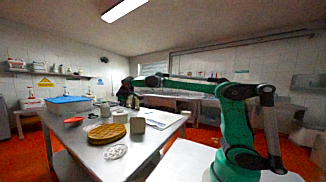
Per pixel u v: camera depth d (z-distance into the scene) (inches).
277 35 63.23
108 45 100.65
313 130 53.64
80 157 13.69
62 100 32.57
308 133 54.69
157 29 69.64
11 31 63.53
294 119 65.82
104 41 91.33
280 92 67.83
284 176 13.14
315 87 56.84
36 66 69.26
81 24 65.68
